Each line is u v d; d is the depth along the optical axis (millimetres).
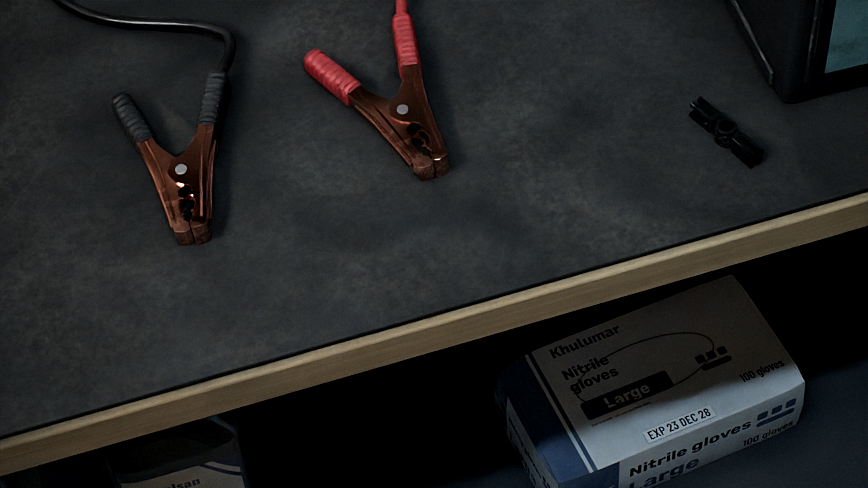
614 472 1393
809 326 1523
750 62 1097
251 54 1120
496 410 1482
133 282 1018
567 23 1123
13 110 1101
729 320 1456
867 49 1052
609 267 1014
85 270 1025
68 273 1024
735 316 1458
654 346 1444
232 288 1013
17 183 1066
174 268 1023
